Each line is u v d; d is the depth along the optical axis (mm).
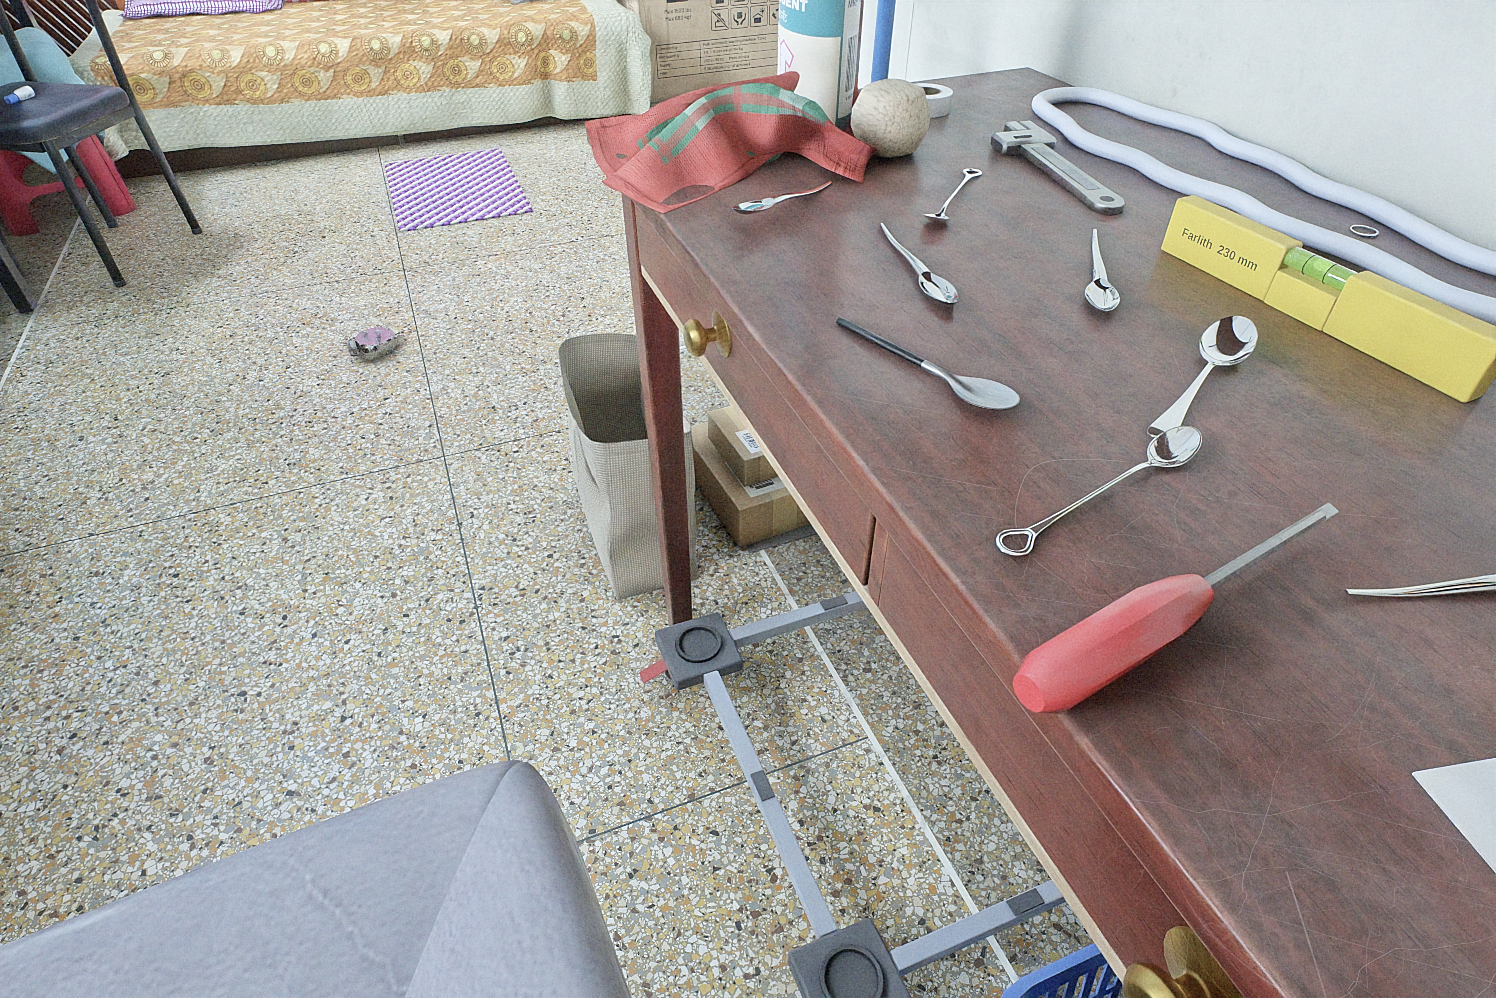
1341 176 746
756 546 1523
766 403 654
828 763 1199
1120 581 391
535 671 1323
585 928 334
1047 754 403
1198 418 487
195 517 1597
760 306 589
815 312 582
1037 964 998
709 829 1126
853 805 1151
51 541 1550
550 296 2245
